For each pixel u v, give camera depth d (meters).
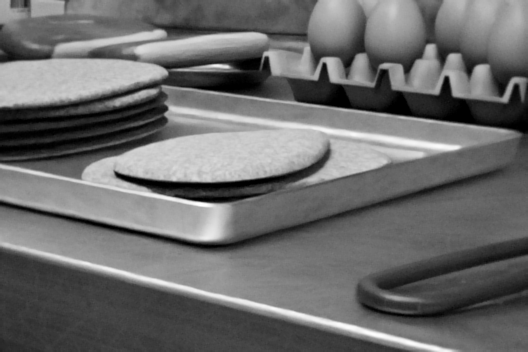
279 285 0.531
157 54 1.060
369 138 0.833
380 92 0.965
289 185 0.676
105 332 0.553
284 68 1.005
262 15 1.531
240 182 0.673
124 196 0.599
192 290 0.524
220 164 0.657
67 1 1.594
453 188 0.722
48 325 0.572
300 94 1.004
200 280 0.535
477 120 0.924
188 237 0.586
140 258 0.565
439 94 0.929
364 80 1.005
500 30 0.925
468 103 0.930
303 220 0.624
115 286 0.546
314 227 0.627
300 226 0.629
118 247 0.582
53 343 0.571
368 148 0.779
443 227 0.634
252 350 0.509
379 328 0.481
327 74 0.991
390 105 0.972
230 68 1.195
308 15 1.516
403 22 0.974
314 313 0.496
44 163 0.743
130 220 0.602
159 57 1.061
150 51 1.059
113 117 0.783
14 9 1.281
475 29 0.987
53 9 3.029
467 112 0.987
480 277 0.551
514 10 0.924
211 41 1.088
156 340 0.537
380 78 0.953
